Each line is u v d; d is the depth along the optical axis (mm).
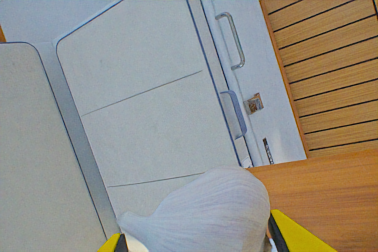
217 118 652
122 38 722
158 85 698
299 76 1002
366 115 931
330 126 990
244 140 694
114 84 763
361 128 947
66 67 852
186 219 120
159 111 713
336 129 984
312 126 1019
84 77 818
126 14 705
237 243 109
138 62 711
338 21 910
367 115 930
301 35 970
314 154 1037
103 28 749
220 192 122
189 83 662
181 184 731
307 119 1022
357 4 876
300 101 1019
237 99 657
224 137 655
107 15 736
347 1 886
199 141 682
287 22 981
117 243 136
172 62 669
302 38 970
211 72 639
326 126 997
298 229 123
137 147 774
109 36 743
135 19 693
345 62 926
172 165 731
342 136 979
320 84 976
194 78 654
